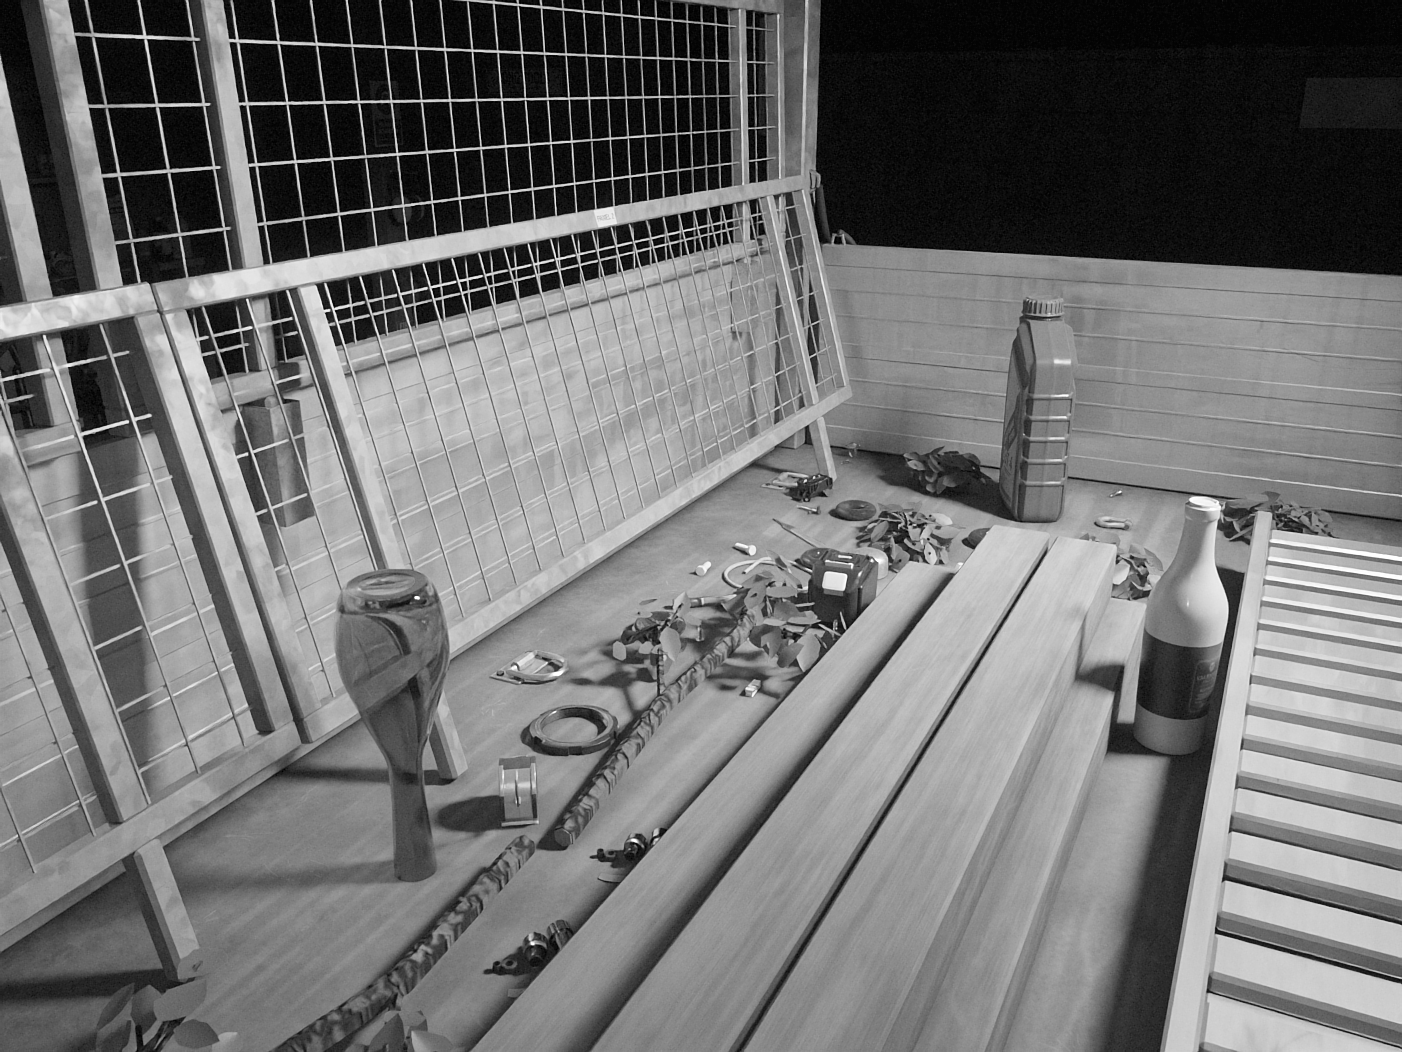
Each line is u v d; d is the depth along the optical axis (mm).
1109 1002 958
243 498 1053
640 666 1514
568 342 1666
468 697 1438
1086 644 1357
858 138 5969
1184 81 5256
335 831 1180
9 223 904
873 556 1774
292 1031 930
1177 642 1261
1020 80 5550
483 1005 956
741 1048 737
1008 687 1141
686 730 1364
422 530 1436
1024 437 1961
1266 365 2024
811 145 2243
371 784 1259
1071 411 1945
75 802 1053
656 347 1900
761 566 1830
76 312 931
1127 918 1054
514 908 1068
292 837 1170
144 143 6256
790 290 2118
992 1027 834
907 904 839
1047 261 2126
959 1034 825
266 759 1055
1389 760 1126
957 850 898
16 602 976
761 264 2045
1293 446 2046
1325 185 5145
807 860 887
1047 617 1291
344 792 1245
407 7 6816
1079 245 5666
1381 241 5118
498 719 1388
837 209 6129
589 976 879
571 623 1636
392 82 4288
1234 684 1244
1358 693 1256
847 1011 742
